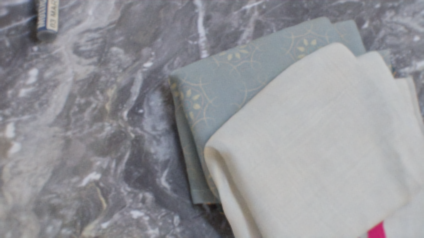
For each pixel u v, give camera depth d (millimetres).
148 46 673
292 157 600
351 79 623
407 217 609
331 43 635
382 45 675
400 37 678
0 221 613
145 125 645
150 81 660
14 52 670
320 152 605
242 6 688
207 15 685
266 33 678
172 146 638
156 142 639
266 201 587
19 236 608
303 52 649
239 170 587
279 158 595
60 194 622
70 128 644
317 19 666
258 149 591
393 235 603
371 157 610
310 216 595
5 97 654
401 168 610
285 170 596
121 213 616
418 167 609
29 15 684
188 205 619
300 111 610
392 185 606
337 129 610
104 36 676
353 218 598
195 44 674
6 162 632
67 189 624
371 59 637
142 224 613
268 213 586
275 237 585
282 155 597
